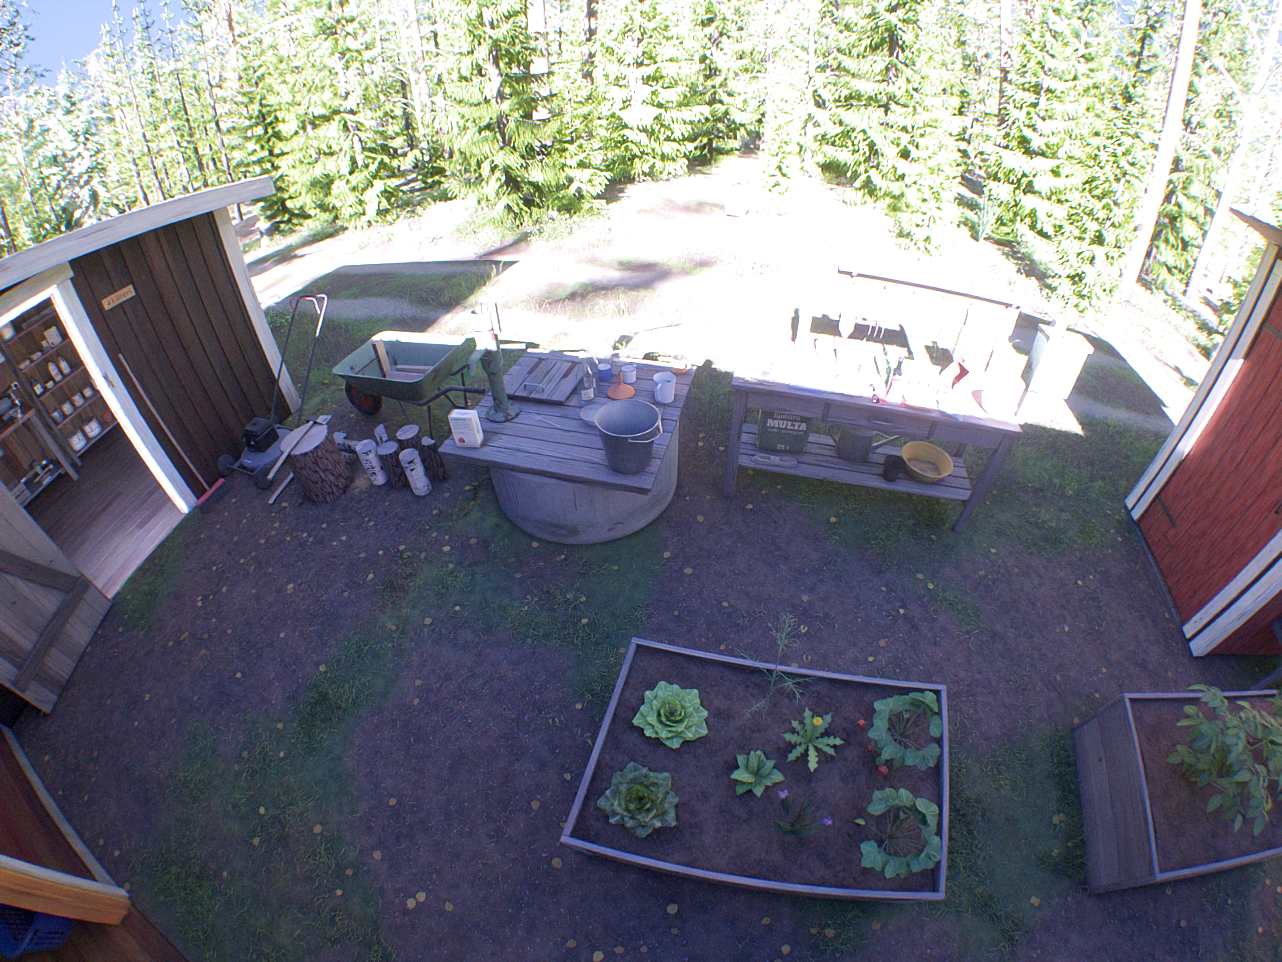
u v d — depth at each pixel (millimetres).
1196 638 1730
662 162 9295
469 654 2191
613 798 1335
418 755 1778
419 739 1839
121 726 1585
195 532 2725
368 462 2971
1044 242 8486
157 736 1604
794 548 2660
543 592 2476
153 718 1671
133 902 946
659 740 1556
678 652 1790
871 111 8564
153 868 1104
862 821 1253
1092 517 2664
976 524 2711
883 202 9583
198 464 2944
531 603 2424
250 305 3150
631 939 1236
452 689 2044
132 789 1352
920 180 8429
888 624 2248
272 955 987
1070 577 2326
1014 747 1650
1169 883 931
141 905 952
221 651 2055
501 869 1431
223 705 1824
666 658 1804
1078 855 1191
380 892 1293
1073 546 2495
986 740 1705
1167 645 1842
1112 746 1327
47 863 726
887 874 1032
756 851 1227
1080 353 2068
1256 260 4403
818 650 2169
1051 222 8282
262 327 3317
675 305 5008
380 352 3352
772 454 2916
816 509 2871
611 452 2247
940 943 1077
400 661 2135
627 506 2624
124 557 2488
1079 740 1551
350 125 8139
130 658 1911
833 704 1617
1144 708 1321
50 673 1569
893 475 2652
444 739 1850
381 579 2508
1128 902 950
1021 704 1803
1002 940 1021
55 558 1763
